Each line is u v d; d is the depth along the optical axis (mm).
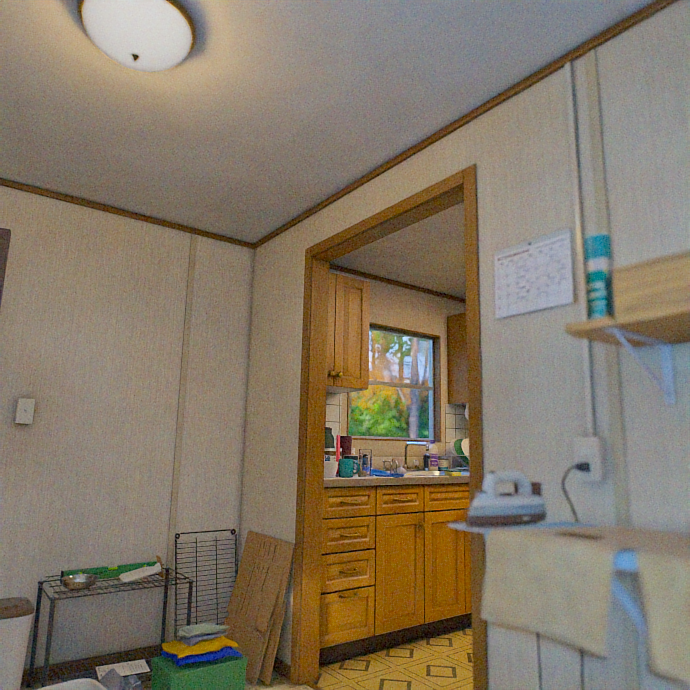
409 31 1634
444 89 1896
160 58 1613
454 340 4291
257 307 3268
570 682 1465
